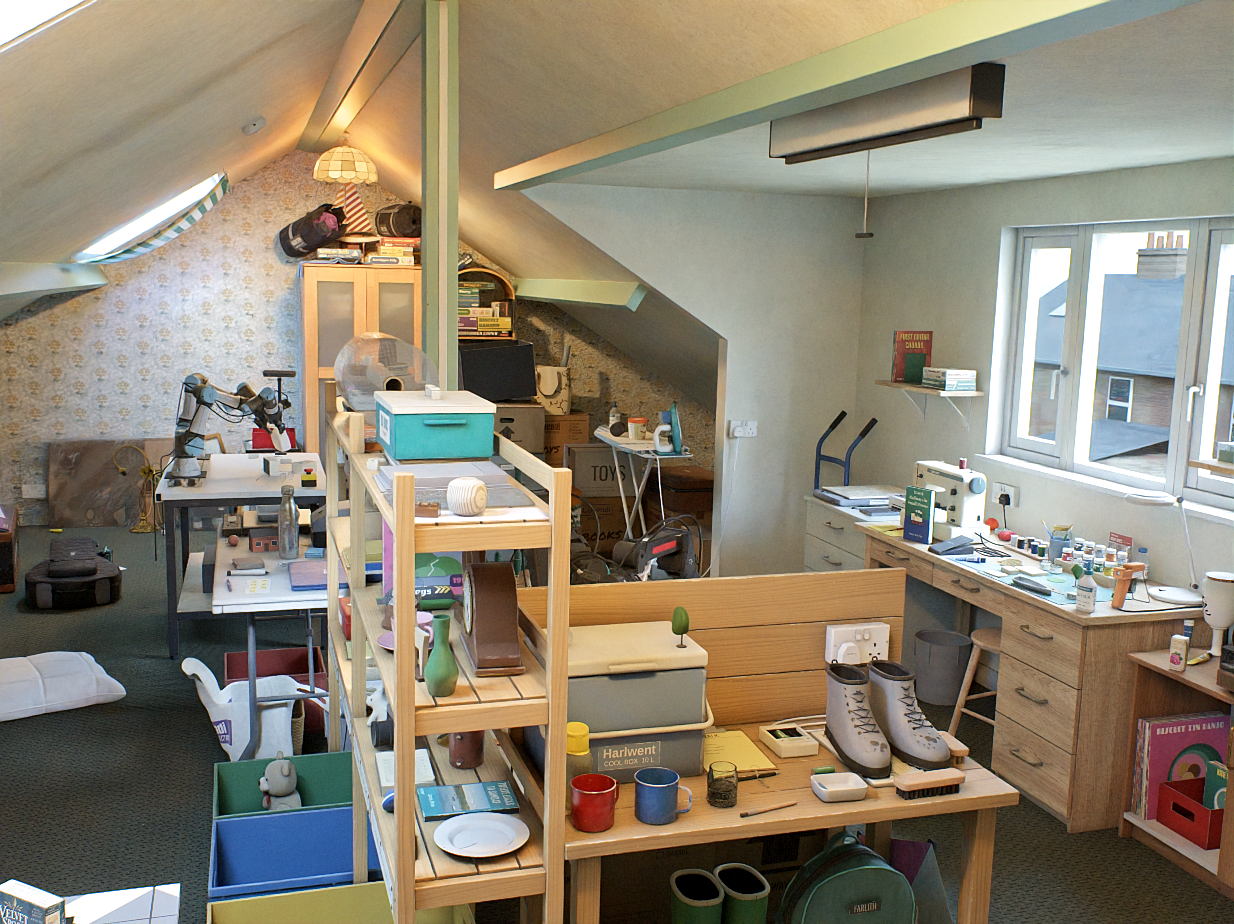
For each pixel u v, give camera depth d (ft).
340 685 10.640
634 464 25.488
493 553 23.865
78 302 26.354
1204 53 7.397
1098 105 9.592
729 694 9.016
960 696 15.156
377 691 9.304
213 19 8.835
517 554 15.625
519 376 24.003
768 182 17.865
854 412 21.185
